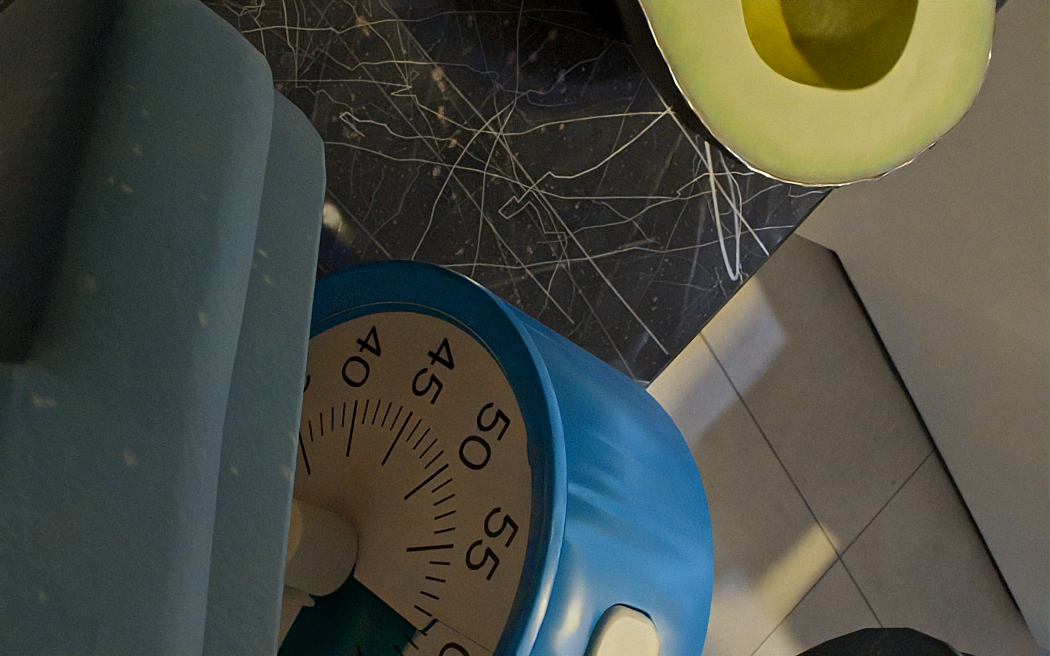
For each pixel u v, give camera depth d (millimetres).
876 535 1973
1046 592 1996
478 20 325
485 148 335
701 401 1745
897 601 2037
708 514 286
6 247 56
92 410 52
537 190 346
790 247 1744
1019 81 1168
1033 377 1603
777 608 1918
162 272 57
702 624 279
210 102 63
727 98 316
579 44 340
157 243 58
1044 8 1084
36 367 52
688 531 280
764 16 334
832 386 1847
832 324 1815
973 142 1274
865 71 336
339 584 281
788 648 1952
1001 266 1387
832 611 1974
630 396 289
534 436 263
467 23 324
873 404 1894
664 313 375
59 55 62
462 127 331
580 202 353
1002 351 1610
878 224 1493
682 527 279
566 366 276
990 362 1647
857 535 1954
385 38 315
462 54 326
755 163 323
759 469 1826
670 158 362
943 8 336
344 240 325
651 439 283
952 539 2057
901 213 1446
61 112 60
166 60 63
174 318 57
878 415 1905
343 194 321
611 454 270
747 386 1775
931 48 337
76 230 56
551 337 282
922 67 337
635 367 376
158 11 64
